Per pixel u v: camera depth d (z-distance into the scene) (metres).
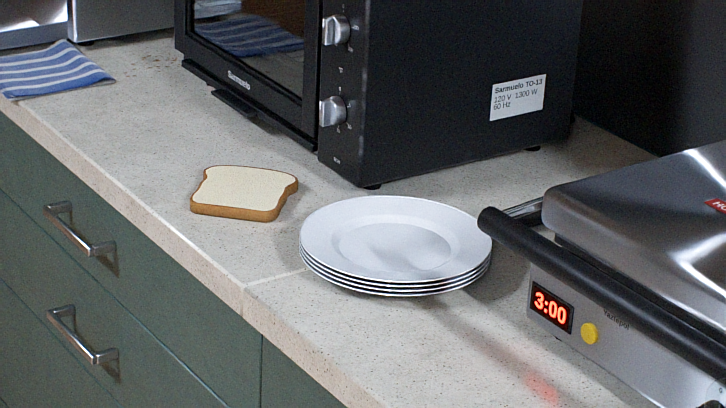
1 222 2.228
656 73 1.917
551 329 1.488
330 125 1.787
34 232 2.124
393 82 1.734
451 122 1.806
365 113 1.729
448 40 1.756
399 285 1.546
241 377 1.683
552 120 1.898
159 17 2.230
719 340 1.319
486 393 1.422
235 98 1.958
